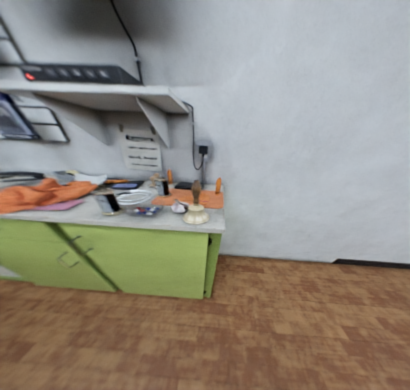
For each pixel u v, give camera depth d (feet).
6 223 1.426
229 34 1.354
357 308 2.764
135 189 2.005
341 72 1.470
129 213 1.348
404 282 3.364
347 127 1.781
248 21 1.296
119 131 1.990
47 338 2.154
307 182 2.315
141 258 1.715
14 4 1.322
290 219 2.880
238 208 2.780
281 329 2.391
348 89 1.551
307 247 3.451
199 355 2.055
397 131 1.773
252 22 1.299
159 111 1.608
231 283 3.140
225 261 3.720
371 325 2.505
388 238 3.053
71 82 1.107
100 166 2.377
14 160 2.412
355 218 2.747
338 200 2.503
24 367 1.876
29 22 1.389
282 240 3.339
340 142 1.897
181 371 1.904
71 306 2.574
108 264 1.884
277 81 1.547
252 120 1.800
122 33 1.395
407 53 1.357
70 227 1.397
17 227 1.459
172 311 2.571
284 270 3.534
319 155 2.025
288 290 3.047
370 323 2.534
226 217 2.965
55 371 1.856
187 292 2.384
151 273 1.980
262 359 2.046
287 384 1.841
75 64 1.037
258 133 1.893
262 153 2.060
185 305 2.675
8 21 1.394
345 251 3.454
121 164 2.327
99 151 2.206
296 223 2.943
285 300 2.846
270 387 1.812
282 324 2.459
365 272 3.589
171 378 1.844
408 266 3.673
